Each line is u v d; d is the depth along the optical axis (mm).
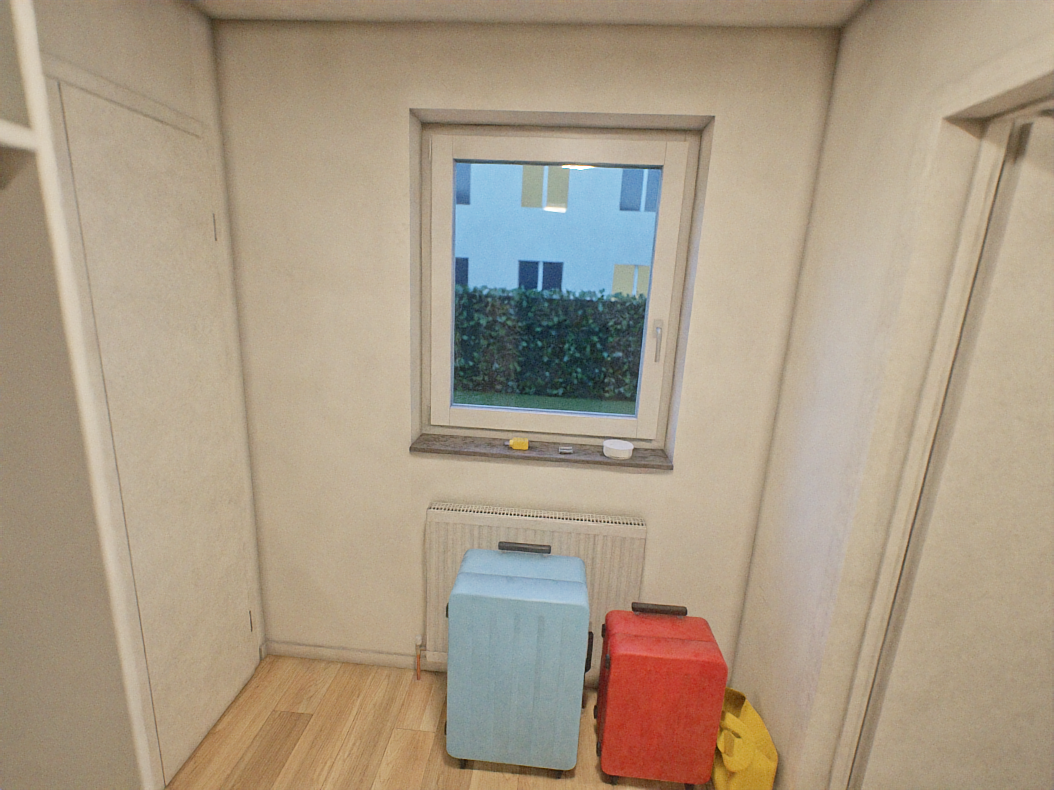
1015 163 1037
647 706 1521
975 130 1023
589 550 1785
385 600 2017
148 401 1387
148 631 1438
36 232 596
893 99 1197
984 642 1275
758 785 1494
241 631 1890
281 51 1583
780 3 1345
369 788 1578
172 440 1484
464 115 1638
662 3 1371
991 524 1202
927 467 1205
